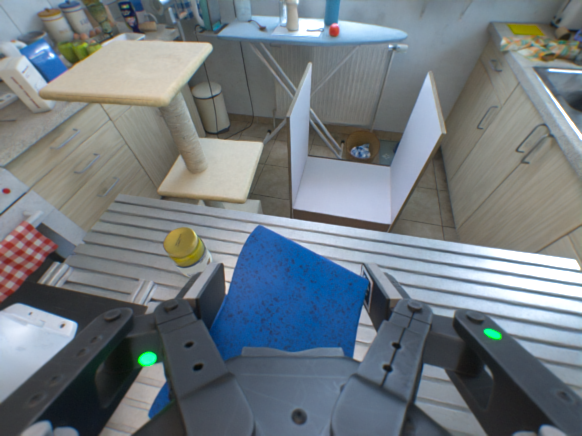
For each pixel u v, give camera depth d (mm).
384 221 1406
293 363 70
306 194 1541
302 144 1427
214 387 54
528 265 574
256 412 57
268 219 656
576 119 859
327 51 1700
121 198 714
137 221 664
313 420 55
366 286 118
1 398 352
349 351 110
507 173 1132
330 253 592
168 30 1501
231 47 1911
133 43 839
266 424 54
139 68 729
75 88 660
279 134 2274
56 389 61
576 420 54
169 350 67
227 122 2287
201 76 2158
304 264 122
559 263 562
